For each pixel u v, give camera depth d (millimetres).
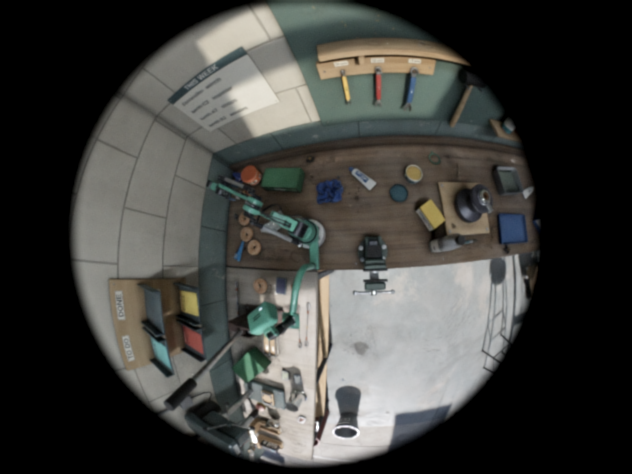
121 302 376
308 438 651
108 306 320
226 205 1070
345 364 1485
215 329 861
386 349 1387
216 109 582
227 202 1080
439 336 1221
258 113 653
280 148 948
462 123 526
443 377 1069
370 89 484
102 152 299
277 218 623
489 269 1129
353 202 841
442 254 661
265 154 991
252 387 817
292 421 719
